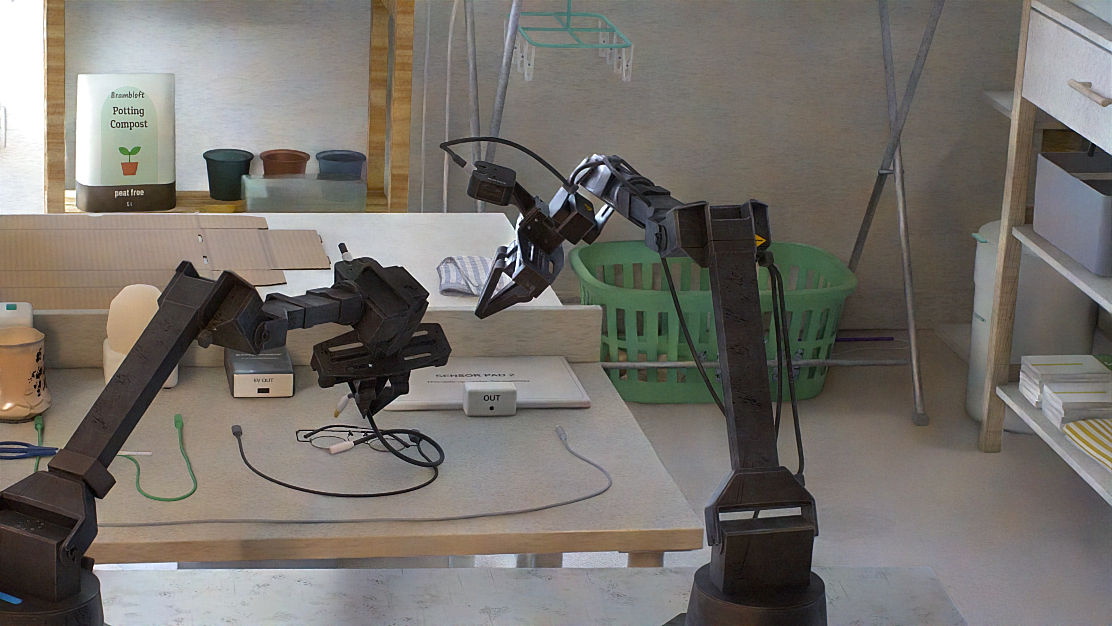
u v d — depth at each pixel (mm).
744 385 2601
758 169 6018
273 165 5663
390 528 2903
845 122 6023
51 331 3325
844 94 6003
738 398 2597
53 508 2490
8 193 5726
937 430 5539
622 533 2934
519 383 3341
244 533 2870
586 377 3411
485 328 3427
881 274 6145
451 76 5827
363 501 2974
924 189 6104
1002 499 5184
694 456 5323
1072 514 5127
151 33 5682
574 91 5887
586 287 5558
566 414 3276
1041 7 5109
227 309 2620
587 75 5882
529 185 5931
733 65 5936
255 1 5702
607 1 5842
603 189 2900
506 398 3250
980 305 5543
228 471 3039
